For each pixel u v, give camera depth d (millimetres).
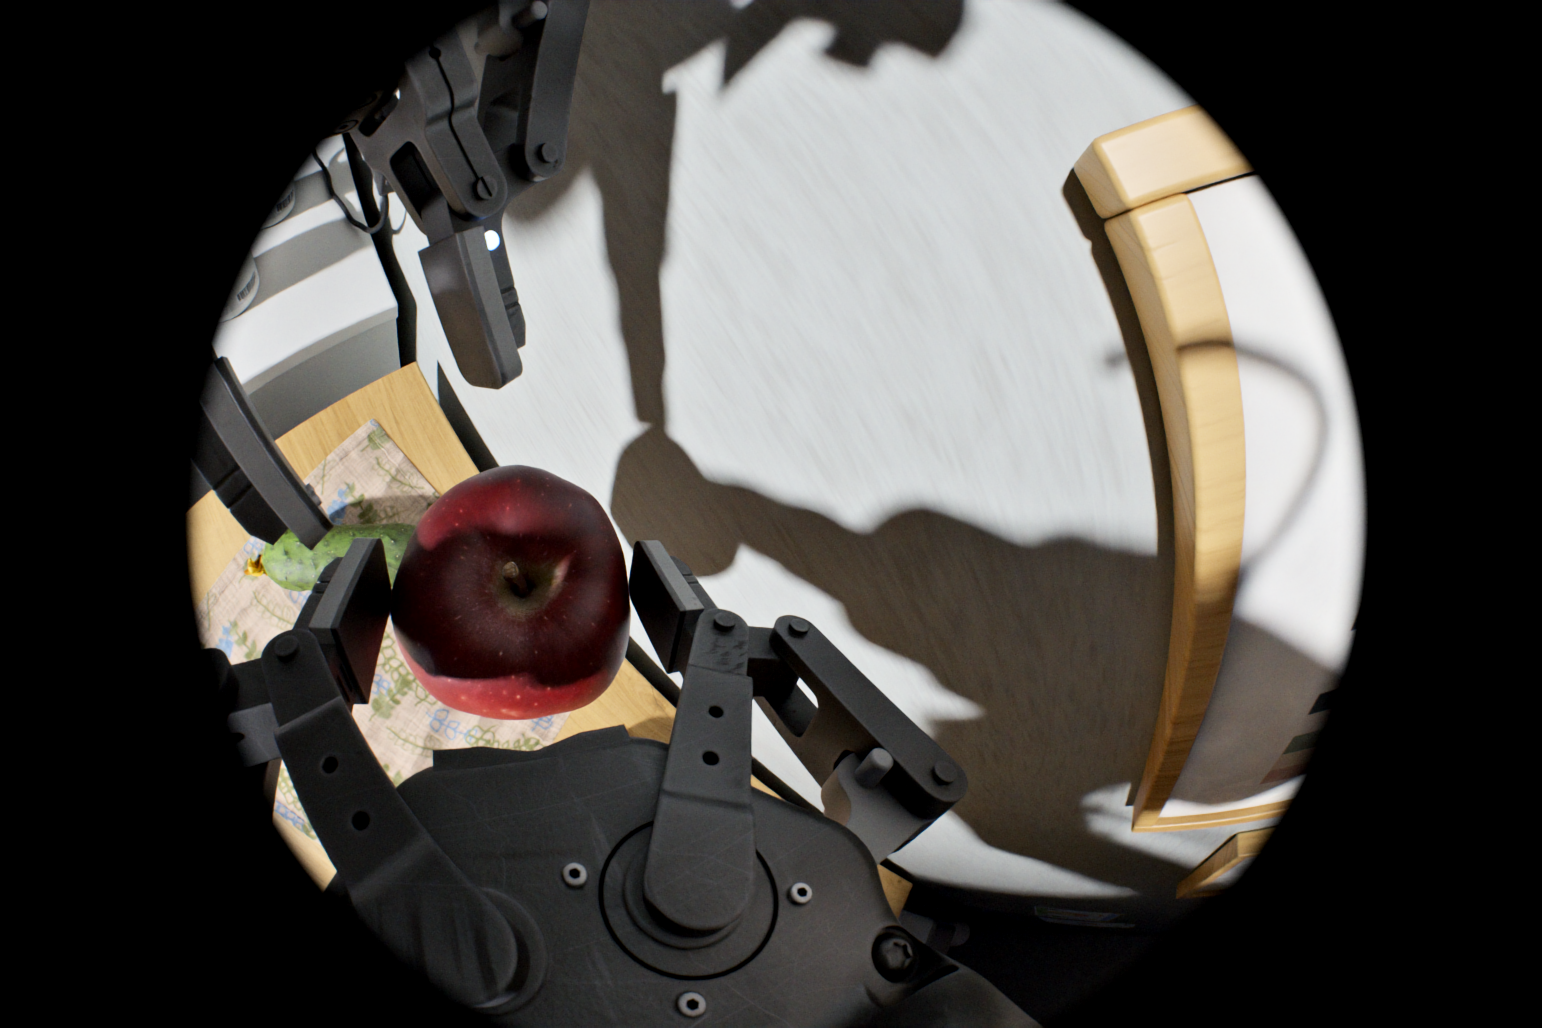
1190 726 74
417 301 225
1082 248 55
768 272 95
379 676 176
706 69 61
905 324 87
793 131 67
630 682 329
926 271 76
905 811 56
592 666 86
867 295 87
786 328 103
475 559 74
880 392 101
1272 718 55
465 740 210
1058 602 106
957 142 54
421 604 62
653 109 74
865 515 129
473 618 69
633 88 70
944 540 118
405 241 185
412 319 252
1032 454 88
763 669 87
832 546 145
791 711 90
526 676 74
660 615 96
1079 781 152
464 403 270
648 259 109
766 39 51
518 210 119
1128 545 84
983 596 122
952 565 122
